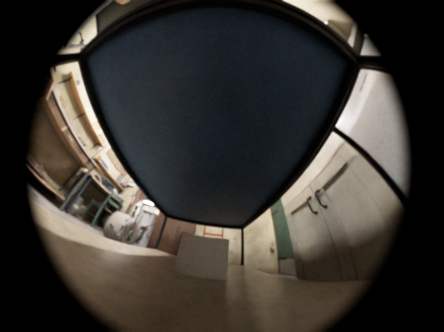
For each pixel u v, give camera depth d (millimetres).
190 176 610
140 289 117
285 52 169
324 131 286
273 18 105
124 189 2025
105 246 238
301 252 392
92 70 160
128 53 170
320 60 144
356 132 192
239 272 551
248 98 293
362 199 154
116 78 224
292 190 637
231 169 532
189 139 429
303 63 173
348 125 228
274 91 261
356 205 175
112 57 160
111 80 223
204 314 97
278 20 105
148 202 6784
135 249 504
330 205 304
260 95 280
